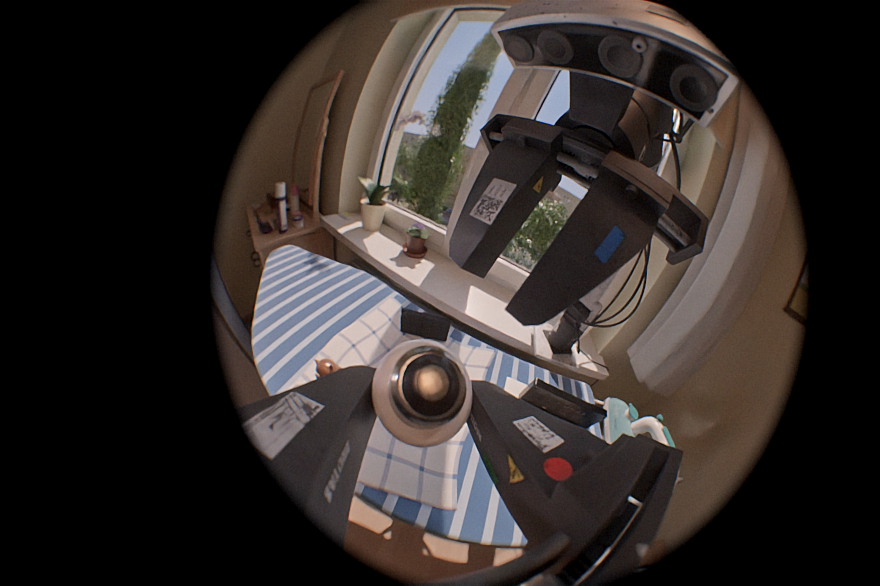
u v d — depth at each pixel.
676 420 0.447
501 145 0.076
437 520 0.068
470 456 0.162
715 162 0.203
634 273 0.553
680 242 0.054
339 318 0.212
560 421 0.052
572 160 0.068
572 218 0.058
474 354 0.329
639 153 0.053
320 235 0.459
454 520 0.076
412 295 0.603
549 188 0.088
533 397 0.249
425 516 0.067
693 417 0.361
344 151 0.378
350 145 0.386
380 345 0.232
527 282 0.059
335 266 0.288
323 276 0.243
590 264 0.054
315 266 0.242
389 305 0.312
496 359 0.345
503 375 0.317
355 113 0.308
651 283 0.444
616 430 0.248
